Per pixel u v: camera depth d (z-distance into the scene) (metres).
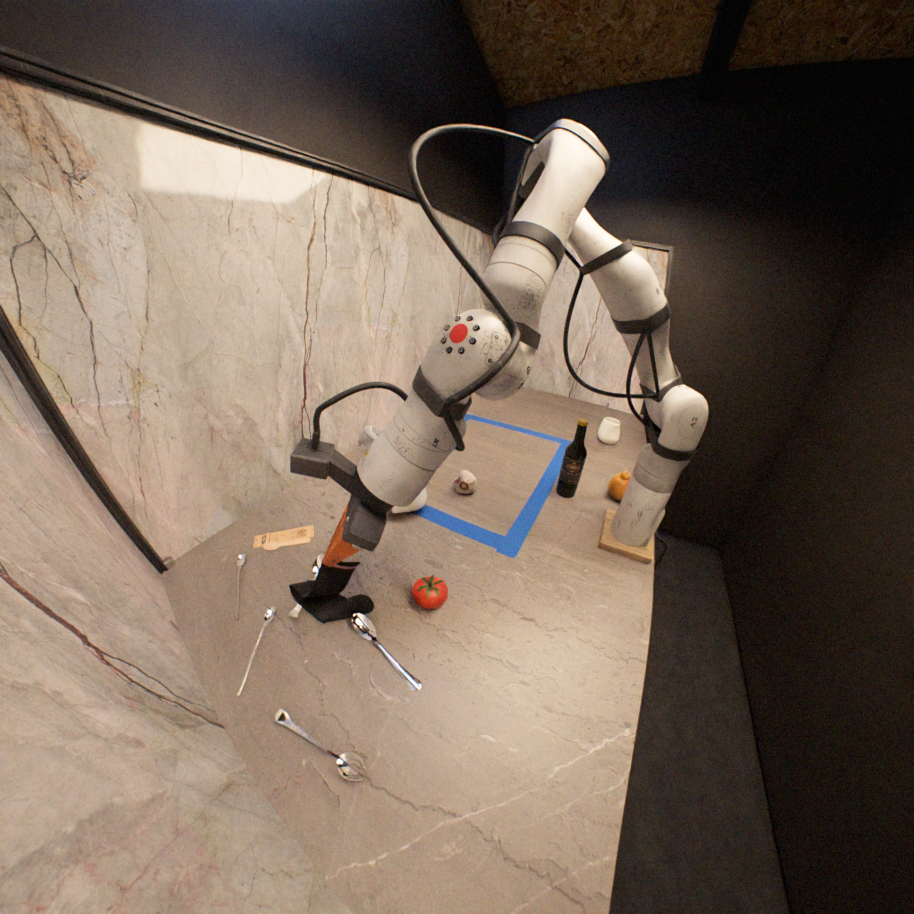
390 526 0.575
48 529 0.127
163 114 0.165
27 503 0.113
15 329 0.138
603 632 0.358
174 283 0.293
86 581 0.145
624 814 0.402
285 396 0.592
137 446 0.312
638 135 0.697
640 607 0.387
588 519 0.600
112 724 0.084
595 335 1.172
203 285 0.338
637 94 0.602
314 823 0.138
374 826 0.144
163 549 0.375
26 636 0.068
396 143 0.561
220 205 0.298
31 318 0.148
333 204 0.486
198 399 0.403
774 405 0.880
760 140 0.477
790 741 0.369
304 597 0.365
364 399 0.833
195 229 0.284
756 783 0.372
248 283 0.413
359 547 0.282
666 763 0.494
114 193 0.173
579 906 0.090
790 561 0.681
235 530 0.507
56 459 0.179
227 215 0.316
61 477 0.177
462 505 0.644
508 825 0.149
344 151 0.461
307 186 0.412
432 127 0.625
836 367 0.604
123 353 0.259
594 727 0.232
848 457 0.521
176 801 0.080
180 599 0.330
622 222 0.952
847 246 0.466
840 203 0.424
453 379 0.231
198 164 0.238
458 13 0.441
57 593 0.106
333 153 0.443
